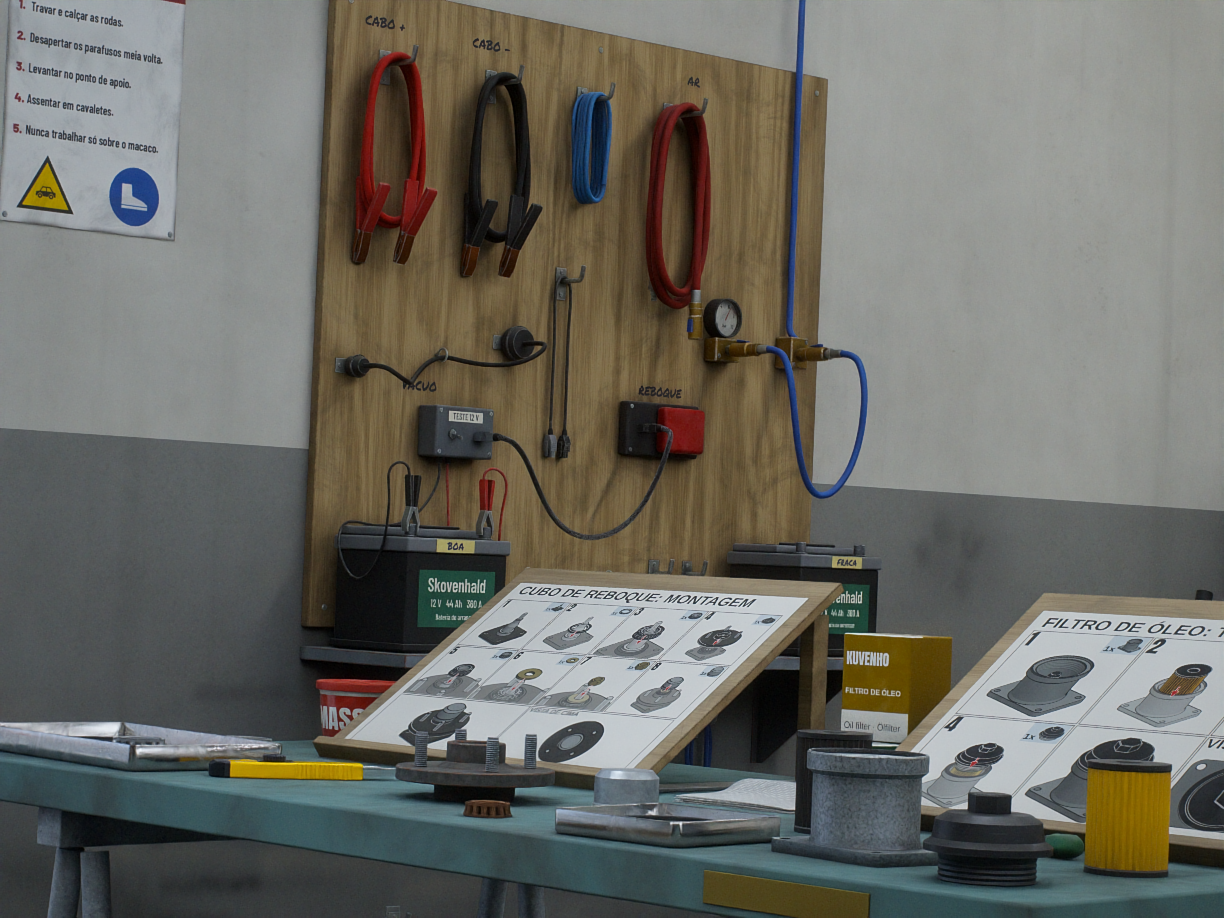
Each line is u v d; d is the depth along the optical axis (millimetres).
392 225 4679
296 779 2807
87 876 2892
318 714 4644
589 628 3118
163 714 4444
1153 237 6116
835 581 5148
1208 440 6252
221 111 4510
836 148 5454
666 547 5137
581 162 4939
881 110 5538
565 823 2367
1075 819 2449
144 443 4418
